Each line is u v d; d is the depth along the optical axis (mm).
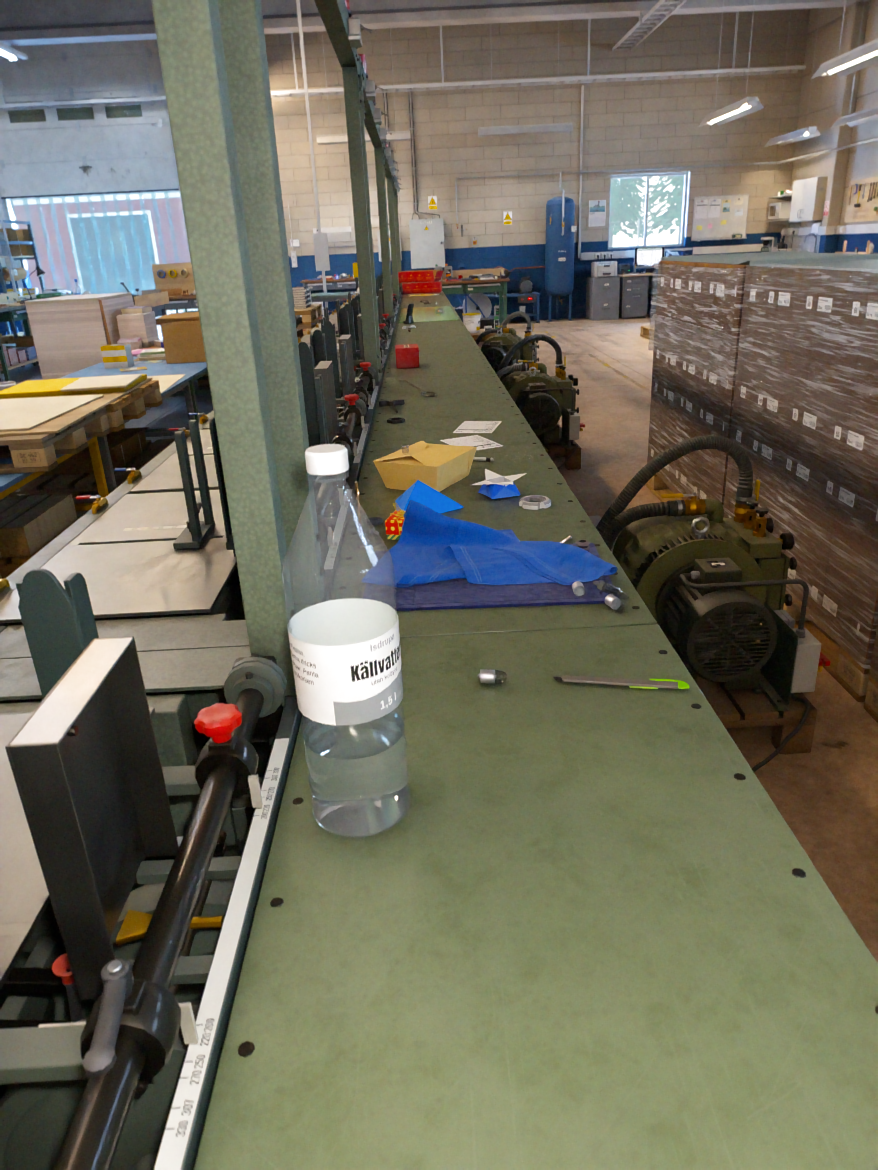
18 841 701
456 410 2433
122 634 1082
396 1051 502
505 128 12947
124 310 8133
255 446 778
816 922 580
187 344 6762
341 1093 478
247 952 578
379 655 626
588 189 14199
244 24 856
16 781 475
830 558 2619
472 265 14624
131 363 6770
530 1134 451
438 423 2267
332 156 13890
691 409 3885
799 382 2761
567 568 1195
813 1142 440
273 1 11400
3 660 1026
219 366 748
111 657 564
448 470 1637
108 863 596
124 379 4588
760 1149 438
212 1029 508
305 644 618
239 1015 531
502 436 2078
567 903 607
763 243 14219
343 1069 492
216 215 699
